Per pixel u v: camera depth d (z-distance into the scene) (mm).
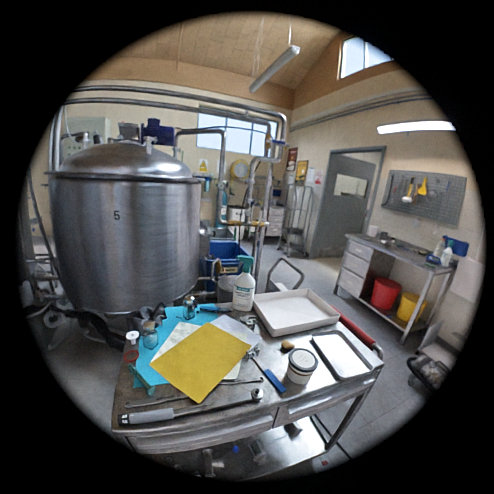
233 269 2335
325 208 3969
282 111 4747
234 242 2920
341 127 3350
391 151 2524
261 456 837
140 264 1294
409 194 2317
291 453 895
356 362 696
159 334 730
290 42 3394
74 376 1240
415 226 2232
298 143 4610
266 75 2705
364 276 2420
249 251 4300
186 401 509
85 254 1168
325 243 4320
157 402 486
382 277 2473
